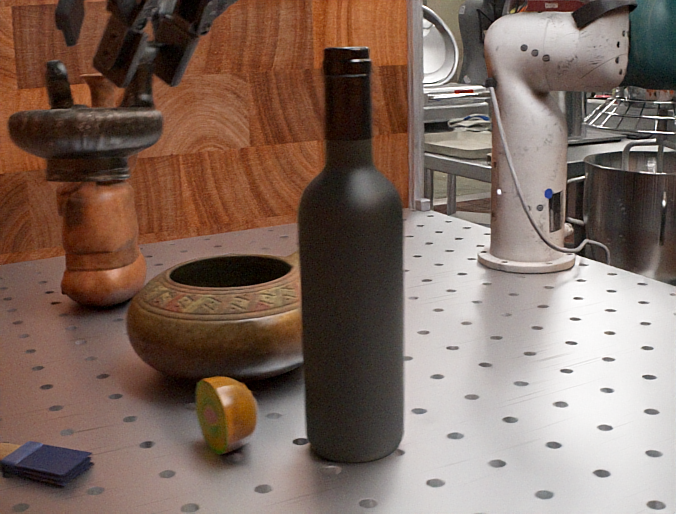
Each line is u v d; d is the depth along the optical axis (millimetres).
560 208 1042
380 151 1391
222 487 564
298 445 621
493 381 723
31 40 1102
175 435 641
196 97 1228
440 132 2564
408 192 1434
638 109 2347
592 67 940
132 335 723
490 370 747
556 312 893
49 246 1181
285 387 725
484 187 6647
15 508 543
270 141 1298
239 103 1261
